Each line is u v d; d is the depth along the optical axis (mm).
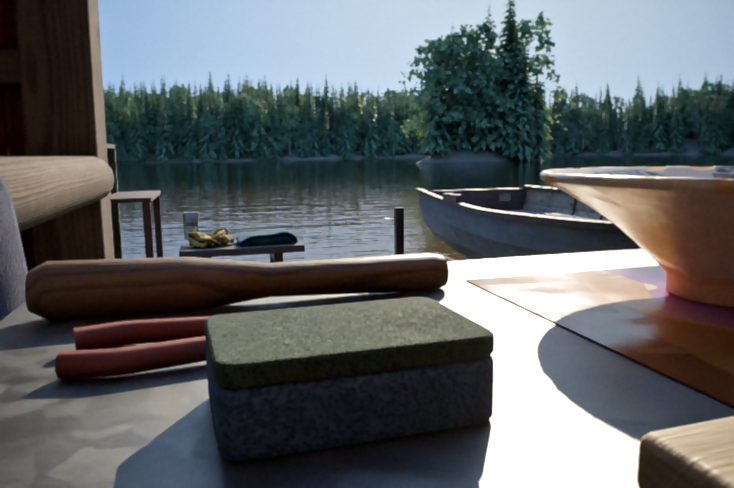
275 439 194
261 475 186
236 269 391
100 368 265
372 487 179
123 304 367
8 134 1301
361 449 202
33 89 1067
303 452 199
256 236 3546
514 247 3173
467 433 212
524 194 5296
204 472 188
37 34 1057
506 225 3186
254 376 190
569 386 253
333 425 200
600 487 176
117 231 3452
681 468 154
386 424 206
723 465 149
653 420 219
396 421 207
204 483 182
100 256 1132
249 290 392
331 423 200
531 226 2965
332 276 408
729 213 310
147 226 2884
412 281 424
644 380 258
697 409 227
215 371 191
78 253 1121
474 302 400
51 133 1084
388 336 215
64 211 777
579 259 552
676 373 262
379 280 417
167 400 245
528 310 377
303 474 187
